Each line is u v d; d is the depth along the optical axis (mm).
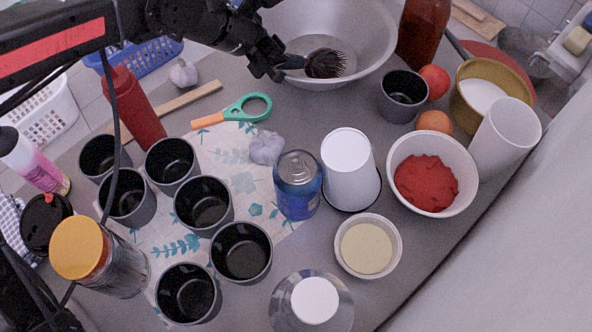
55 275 493
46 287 315
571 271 125
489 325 161
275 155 564
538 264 169
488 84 653
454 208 503
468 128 604
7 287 277
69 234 371
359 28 695
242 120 629
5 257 265
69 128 1606
